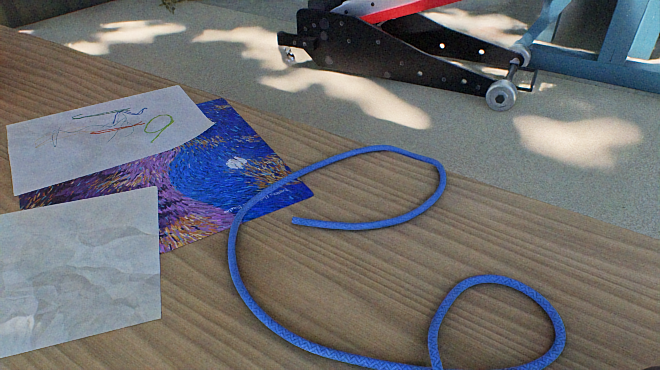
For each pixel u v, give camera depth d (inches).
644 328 16.61
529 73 55.86
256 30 69.27
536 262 19.24
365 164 25.15
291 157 25.75
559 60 54.79
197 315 17.21
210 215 21.73
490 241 20.26
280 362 15.63
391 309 17.37
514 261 19.29
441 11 76.11
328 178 24.13
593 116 47.11
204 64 58.84
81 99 31.76
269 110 48.66
